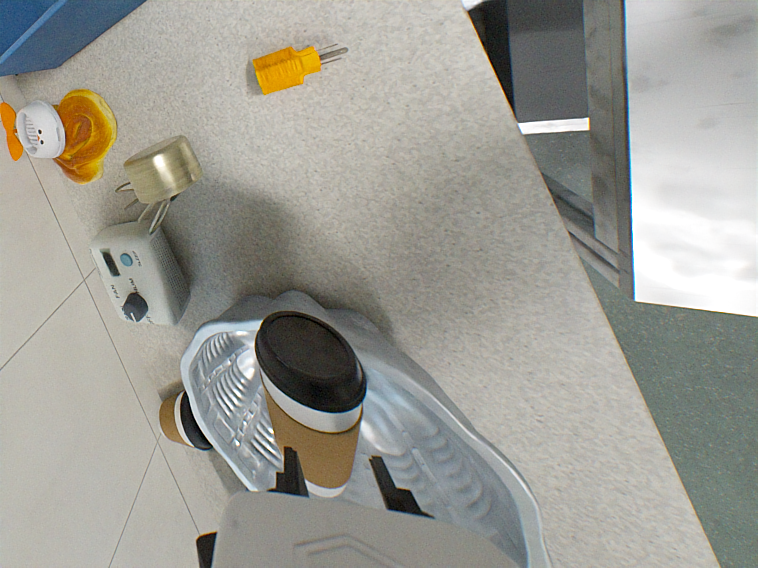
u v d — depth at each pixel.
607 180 0.309
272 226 0.329
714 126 0.253
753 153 0.246
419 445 0.270
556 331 0.227
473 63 0.216
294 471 0.164
